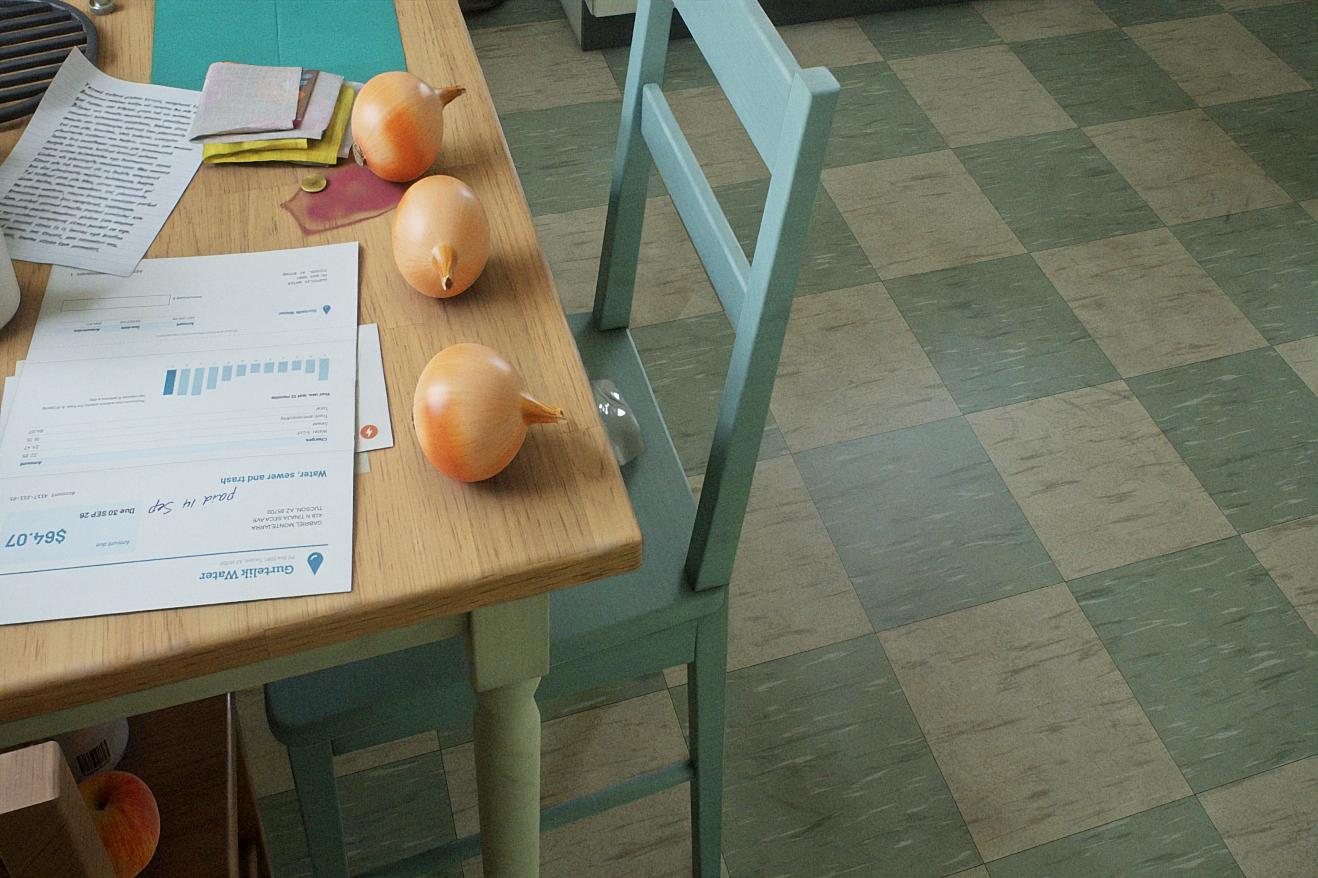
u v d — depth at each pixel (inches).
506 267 35.20
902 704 63.36
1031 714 63.34
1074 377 80.42
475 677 32.83
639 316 82.28
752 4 37.36
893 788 60.18
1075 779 60.99
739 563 68.90
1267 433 77.85
